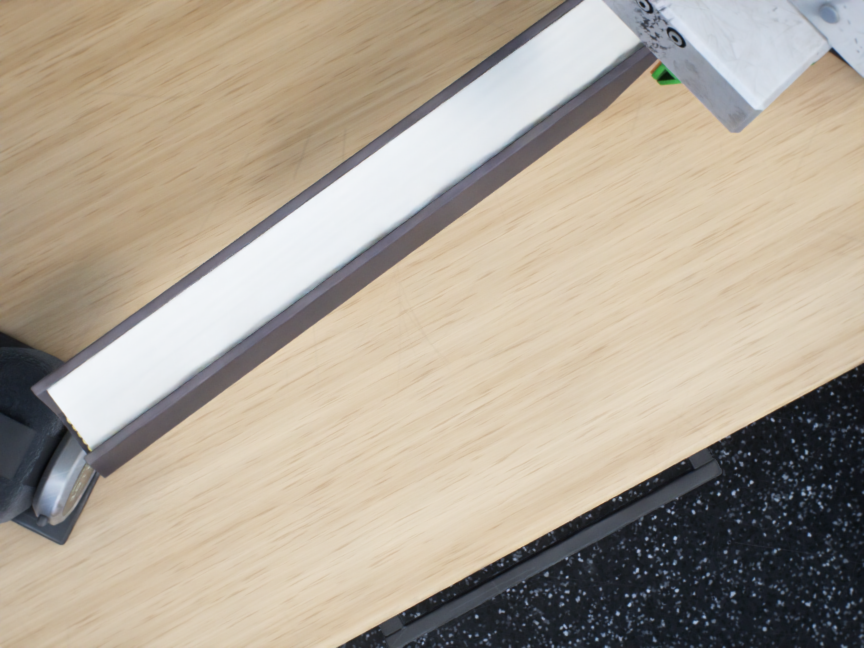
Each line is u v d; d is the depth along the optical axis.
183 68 0.845
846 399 1.701
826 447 1.700
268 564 0.838
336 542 0.839
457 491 0.840
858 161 0.845
